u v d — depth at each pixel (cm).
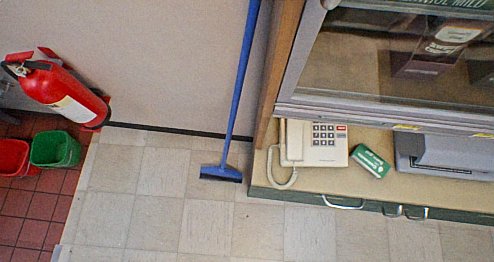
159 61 88.6
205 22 67.4
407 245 152.5
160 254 150.5
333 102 43.3
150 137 171.7
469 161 63.5
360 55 48.8
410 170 73.0
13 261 149.2
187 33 72.6
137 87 111.1
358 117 45.2
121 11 67.2
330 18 51.3
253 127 143.8
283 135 74.3
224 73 91.2
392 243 152.8
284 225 155.5
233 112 91.8
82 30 76.9
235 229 154.8
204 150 169.1
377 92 46.5
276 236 153.7
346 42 49.6
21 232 153.8
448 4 27.3
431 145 63.2
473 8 27.5
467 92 46.6
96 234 153.7
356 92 46.5
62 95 91.8
